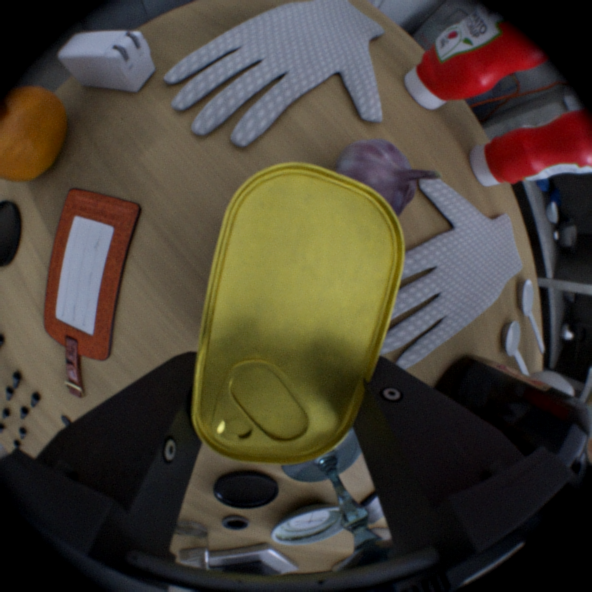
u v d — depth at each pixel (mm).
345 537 226
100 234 115
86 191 106
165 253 130
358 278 71
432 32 512
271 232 63
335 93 134
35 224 100
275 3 103
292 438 75
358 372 76
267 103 116
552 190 680
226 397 66
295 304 68
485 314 199
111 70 72
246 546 189
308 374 72
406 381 73
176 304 136
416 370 185
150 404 57
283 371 70
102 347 122
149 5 398
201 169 126
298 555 216
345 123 139
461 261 171
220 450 69
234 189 133
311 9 102
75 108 90
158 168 120
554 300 837
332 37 116
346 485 195
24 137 52
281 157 135
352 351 74
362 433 72
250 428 71
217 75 106
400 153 112
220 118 115
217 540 178
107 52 56
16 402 107
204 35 102
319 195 64
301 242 66
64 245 107
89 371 127
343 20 112
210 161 126
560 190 704
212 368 66
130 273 126
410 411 58
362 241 69
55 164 96
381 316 75
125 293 127
